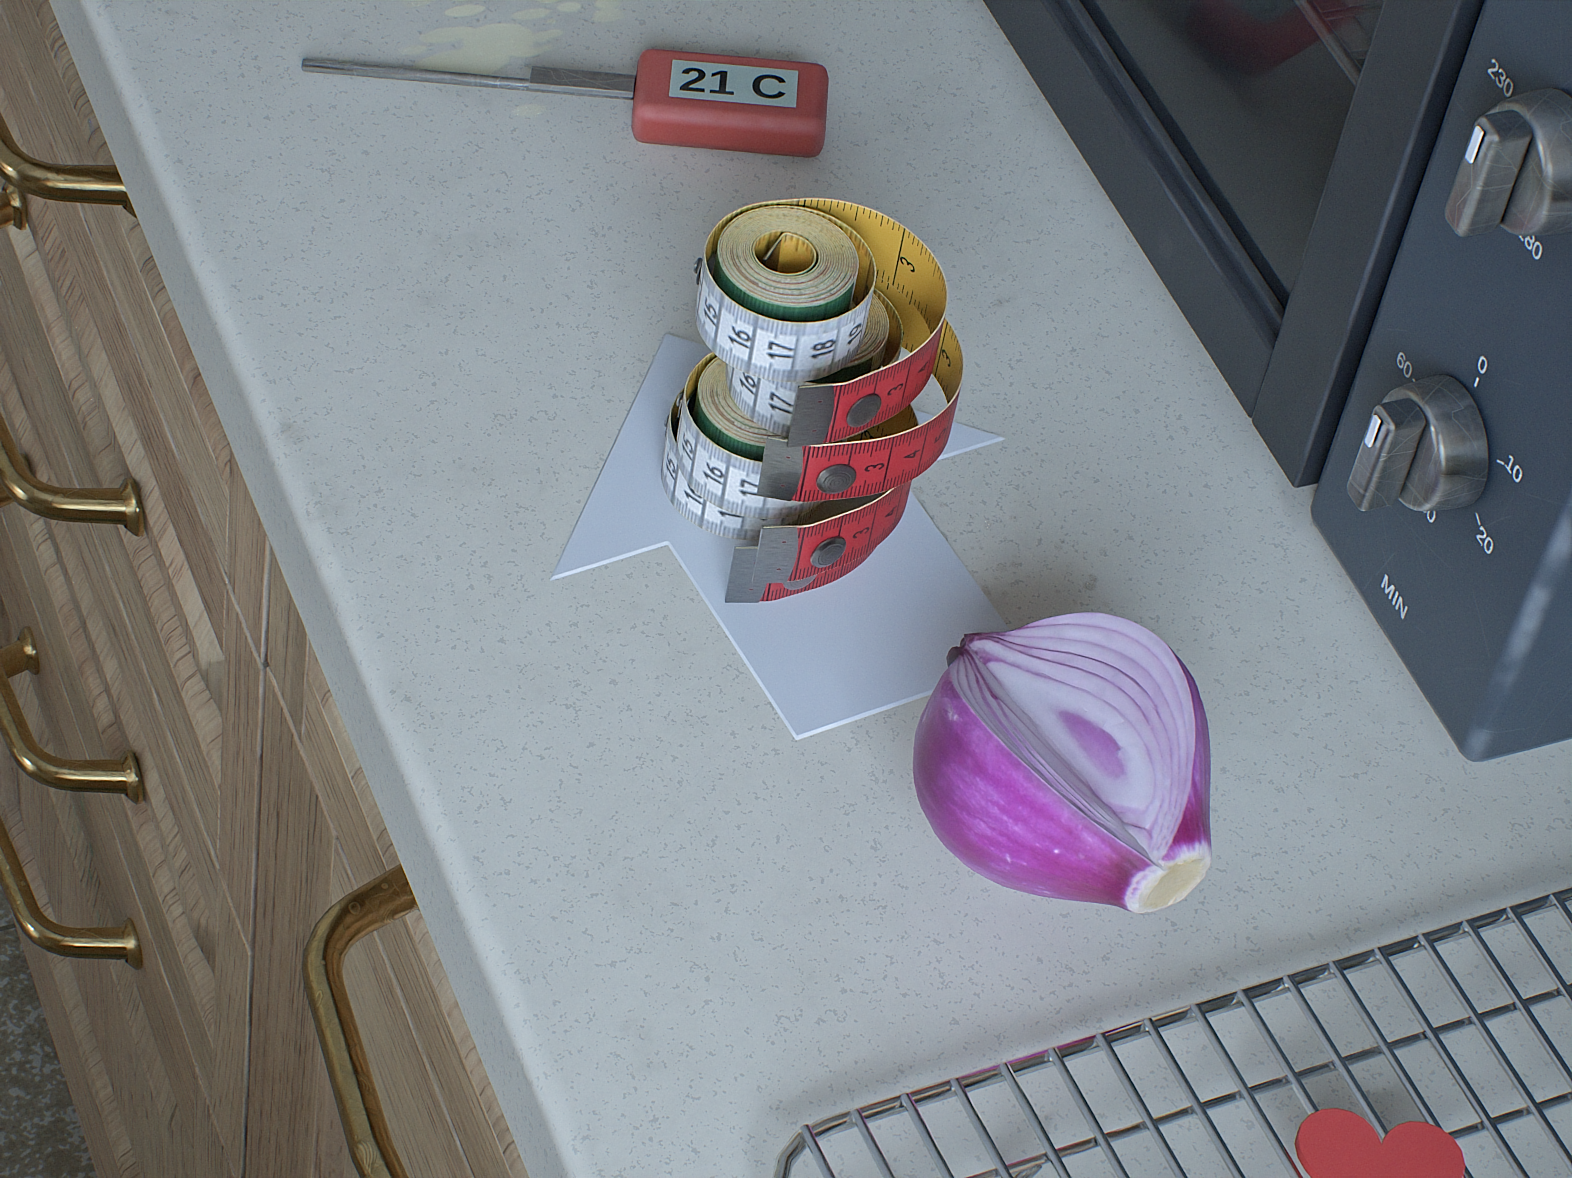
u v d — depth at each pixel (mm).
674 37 1094
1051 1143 832
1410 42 873
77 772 1409
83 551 1426
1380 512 935
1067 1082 844
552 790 903
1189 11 988
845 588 957
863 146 1073
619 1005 863
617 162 1055
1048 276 1047
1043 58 1057
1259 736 943
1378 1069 879
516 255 1025
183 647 1305
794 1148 824
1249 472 1005
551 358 1000
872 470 917
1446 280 883
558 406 988
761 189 1055
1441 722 929
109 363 1300
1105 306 1041
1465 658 911
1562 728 924
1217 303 989
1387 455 879
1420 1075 879
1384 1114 871
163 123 1041
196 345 1025
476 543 952
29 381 1462
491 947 871
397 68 1062
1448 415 877
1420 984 897
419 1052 1073
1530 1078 883
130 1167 1664
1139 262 1055
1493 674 900
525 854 889
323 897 1150
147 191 1044
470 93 1066
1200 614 968
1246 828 923
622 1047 856
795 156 1060
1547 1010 897
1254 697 952
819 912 888
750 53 1094
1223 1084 870
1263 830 923
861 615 952
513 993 863
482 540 953
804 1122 848
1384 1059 881
